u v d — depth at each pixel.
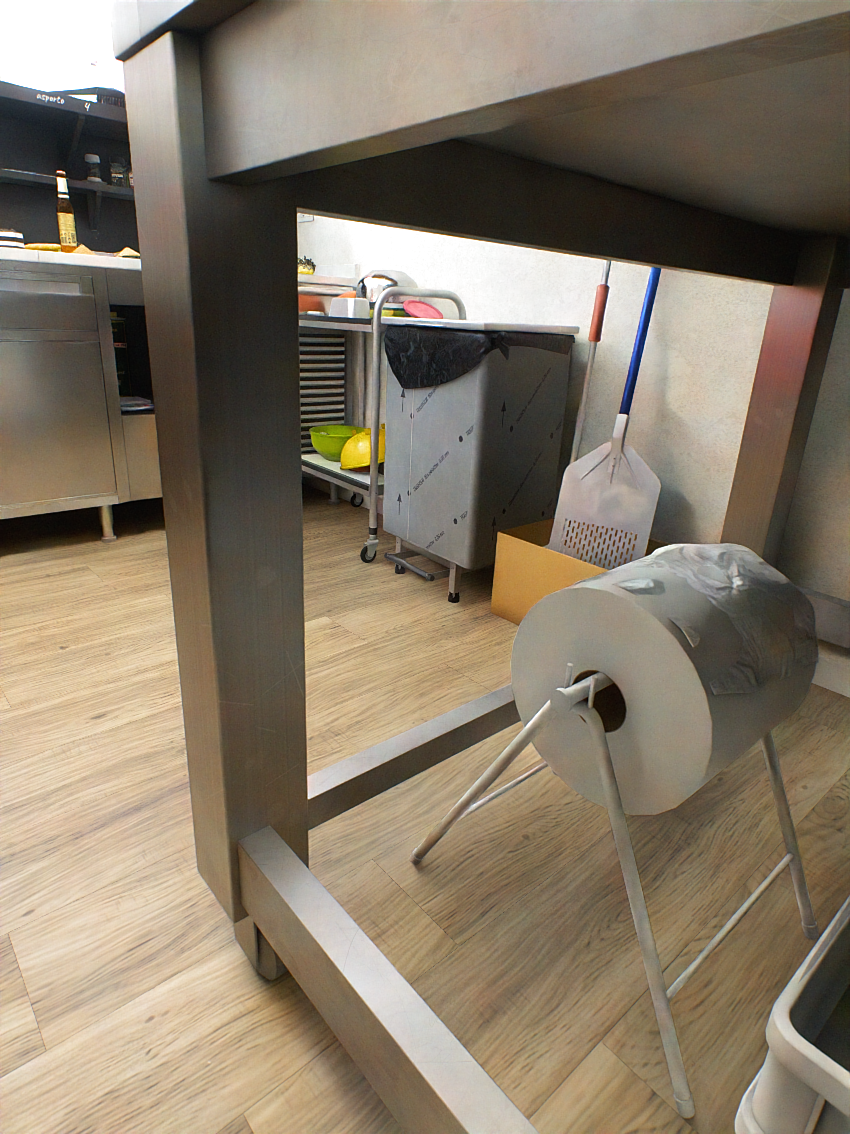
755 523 1.477
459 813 0.896
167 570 2.072
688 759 0.665
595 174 0.855
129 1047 0.742
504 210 0.786
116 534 2.369
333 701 1.419
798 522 1.550
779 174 0.806
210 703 0.665
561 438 1.912
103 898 0.925
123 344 2.500
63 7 4.308
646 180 0.875
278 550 0.644
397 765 0.936
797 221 1.137
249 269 0.547
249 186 0.528
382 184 0.672
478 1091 0.495
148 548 2.249
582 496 1.748
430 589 2.025
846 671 1.528
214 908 0.918
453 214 0.740
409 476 1.972
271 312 0.570
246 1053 0.742
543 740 0.814
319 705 1.402
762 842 1.085
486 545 1.848
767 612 0.754
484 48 0.294
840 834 1.111
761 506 1.460
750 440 1.451
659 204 0.975
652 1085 0.730
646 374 1.763
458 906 0.940
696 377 1.664
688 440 1.712
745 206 1.024
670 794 0.690
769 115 0.589
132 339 2.737
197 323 0.532
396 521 2.068
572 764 0.785
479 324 1.615
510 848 1.048
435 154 0.703
